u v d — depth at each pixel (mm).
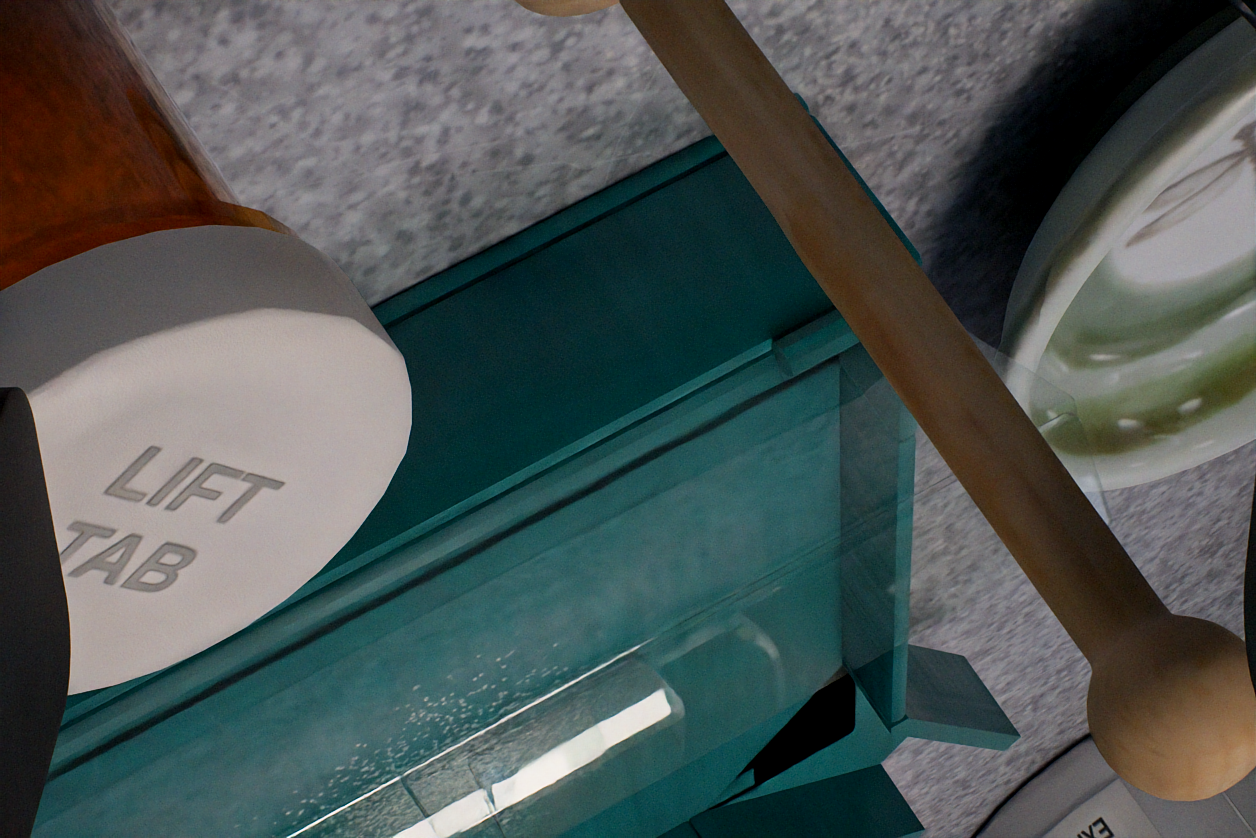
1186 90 319
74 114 249
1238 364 390
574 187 299
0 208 253
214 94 256
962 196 345
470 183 288
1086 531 192
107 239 265
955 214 347
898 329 202
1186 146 313
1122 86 344
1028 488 194
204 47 251
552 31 275
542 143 289
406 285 297
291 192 274
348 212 281
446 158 283
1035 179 351
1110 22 330
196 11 246
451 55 270
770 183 210
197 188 266
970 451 197
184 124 257
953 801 523
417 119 275
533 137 288
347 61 263
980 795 529
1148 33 337
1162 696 183
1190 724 183
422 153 280
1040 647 483
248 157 266
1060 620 193
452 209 290
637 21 220
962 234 352
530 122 285
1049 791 531
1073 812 528
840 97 312
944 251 353
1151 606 190
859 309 204
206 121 259
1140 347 380
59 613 165
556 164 294
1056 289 324
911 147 329
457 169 285
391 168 279
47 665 162
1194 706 183
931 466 402
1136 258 363
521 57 276
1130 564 192
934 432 200
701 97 215
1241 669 185
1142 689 184
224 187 268
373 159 276
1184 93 319
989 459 196
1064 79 335
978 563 439
